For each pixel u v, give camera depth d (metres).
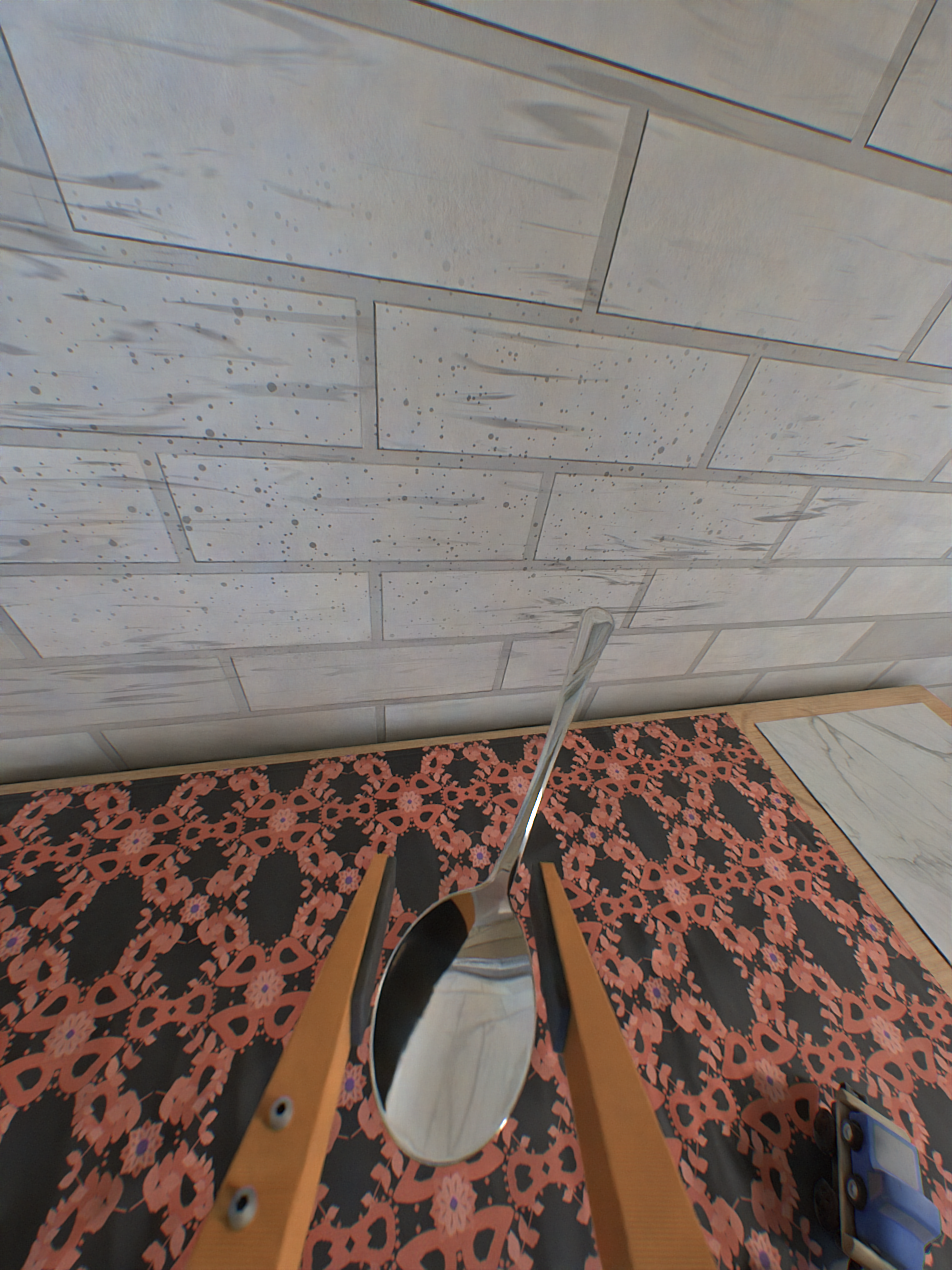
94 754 0.361
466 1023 0.086
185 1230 0.203
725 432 0.284
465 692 0.413
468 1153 0.067
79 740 0.346
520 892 0.330
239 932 0.288
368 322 0.203
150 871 0.307
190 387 0.205
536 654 0.397
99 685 0.313
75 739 0.345
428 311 0.205
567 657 0.410
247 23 0.142
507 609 0.350
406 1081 0.074
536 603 0.353
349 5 0.144
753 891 0.355
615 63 0.165
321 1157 0.056
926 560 0.430
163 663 0.312
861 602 0.456
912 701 0.566
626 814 0.390
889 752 0.490
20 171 0.153
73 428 0.206
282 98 0.154
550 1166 0.232
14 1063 0.233
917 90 0.189
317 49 0.149
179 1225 0.203
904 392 0.292
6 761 0.345
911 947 0.341
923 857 0.398
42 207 0.159
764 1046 0.282
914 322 0.261
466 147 0.172
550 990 0.076
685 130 0.182
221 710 0.358
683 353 0.244
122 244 0.170
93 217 0.163
